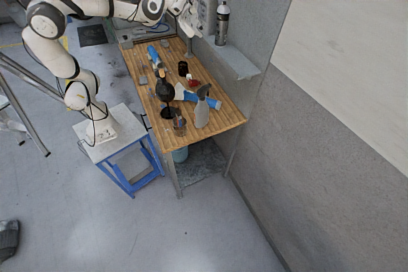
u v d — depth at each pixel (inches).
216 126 41.84
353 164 23.96
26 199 63.84
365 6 17.39
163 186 68.84
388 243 23.38
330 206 30.09
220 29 34.69
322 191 30.54
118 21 65.93
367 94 19.76
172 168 45.37
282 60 28.61
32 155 74.06
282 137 35.04
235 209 65.02
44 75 104.50
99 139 43.87
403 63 16.39
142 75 51.87
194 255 56.28
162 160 75.38
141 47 60.84
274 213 48.85
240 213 64.28
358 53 19.21
